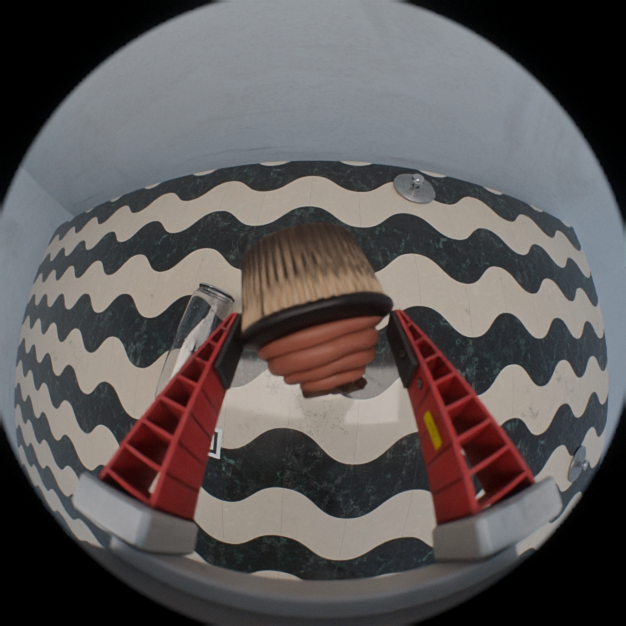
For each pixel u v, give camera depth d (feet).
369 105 0.999
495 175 1.202
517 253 0.998
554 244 1.007
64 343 1.029
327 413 0.841
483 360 0.844
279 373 0.262
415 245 1.040
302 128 1.243
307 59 0.724
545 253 0.988
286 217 1.138
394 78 0.767
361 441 0.796
